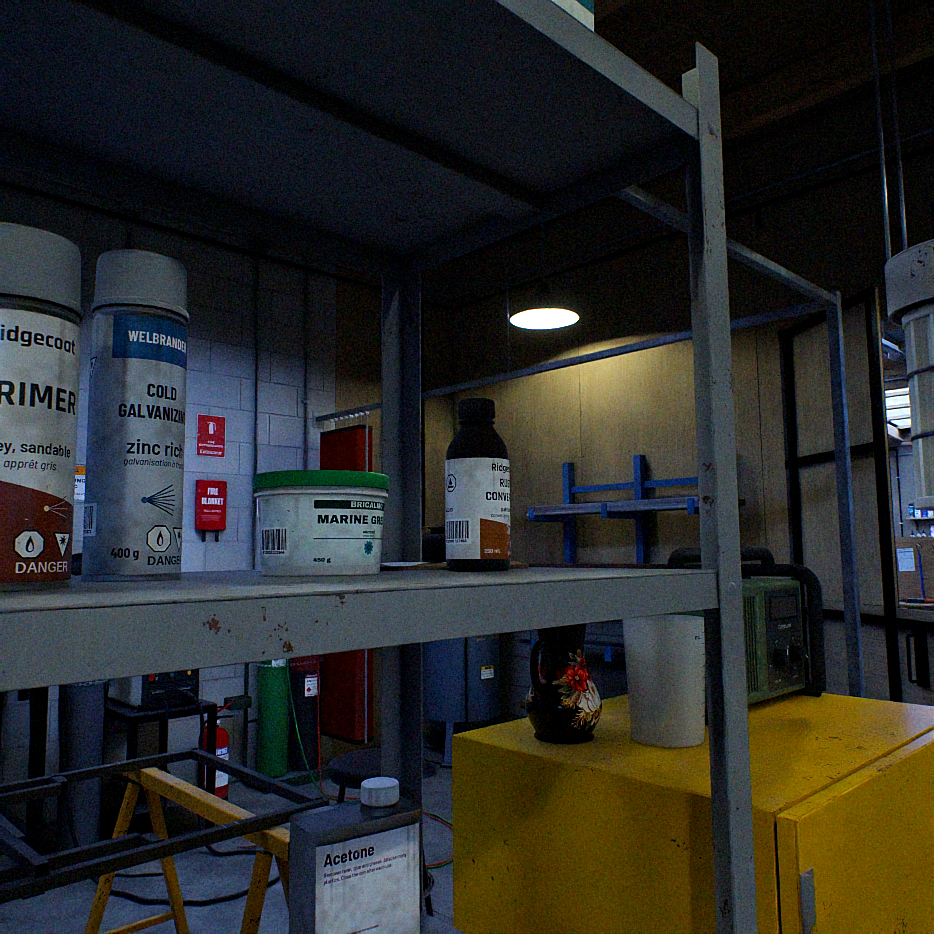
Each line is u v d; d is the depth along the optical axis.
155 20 0.552
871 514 3.444
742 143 4.392
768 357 4.228
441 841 3.601
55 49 0.589
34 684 0.286
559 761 0.885
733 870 0.611
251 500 4.775
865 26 3.413
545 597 0.488
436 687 4.961
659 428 4.691
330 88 0.642
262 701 4.475
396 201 0.851
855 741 0.958
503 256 5.742
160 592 0.376
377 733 5.284
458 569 0.681
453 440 0.704
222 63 0.586
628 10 3.297
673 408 4.631
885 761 0.879
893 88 2.451
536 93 0.652
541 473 5.341
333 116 0.656
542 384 5.387
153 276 0.556
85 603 0.301
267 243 4.949
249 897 1.642
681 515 4.547
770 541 4.154
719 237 0.680
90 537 0.534
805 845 0.700
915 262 2.134
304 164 0.768
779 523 4.125
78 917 2.885
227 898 3.005
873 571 3.429
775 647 1.188
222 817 1.819
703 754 0.905
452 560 0.685
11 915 2.906
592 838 0.846
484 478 0.681
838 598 3.678
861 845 0.786
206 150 0.739
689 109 0.669
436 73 0.623
